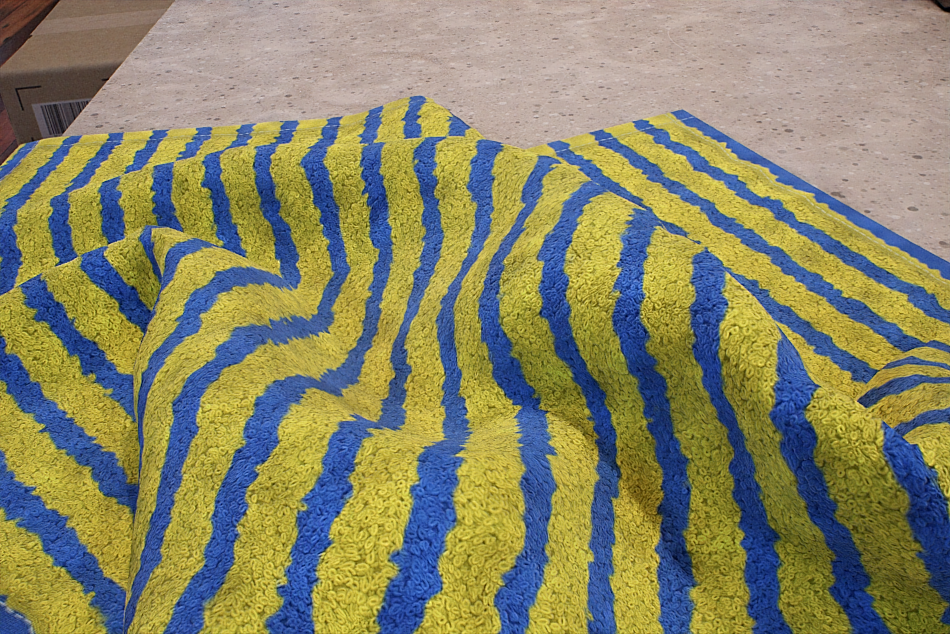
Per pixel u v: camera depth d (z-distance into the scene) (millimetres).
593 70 444
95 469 235
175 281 242
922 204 322
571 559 178
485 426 221
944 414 174
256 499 178
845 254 291
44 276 272
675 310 192
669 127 376
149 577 179
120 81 476
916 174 339
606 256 208
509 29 500
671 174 343
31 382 262
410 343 249
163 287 243
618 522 197
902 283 277
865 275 281
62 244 316
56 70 1709
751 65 435
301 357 237
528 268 221
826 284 279
